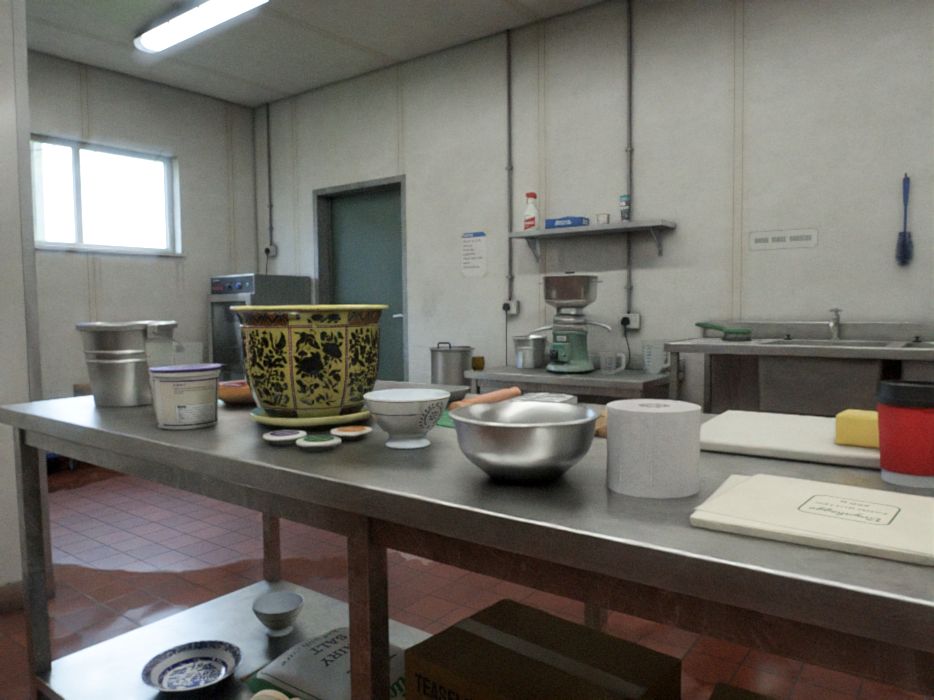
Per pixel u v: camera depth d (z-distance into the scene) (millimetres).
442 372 4424
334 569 2804
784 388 3016
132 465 1271
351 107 5336
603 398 4184
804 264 3460
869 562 574
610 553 650
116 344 1530
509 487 832
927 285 3147
